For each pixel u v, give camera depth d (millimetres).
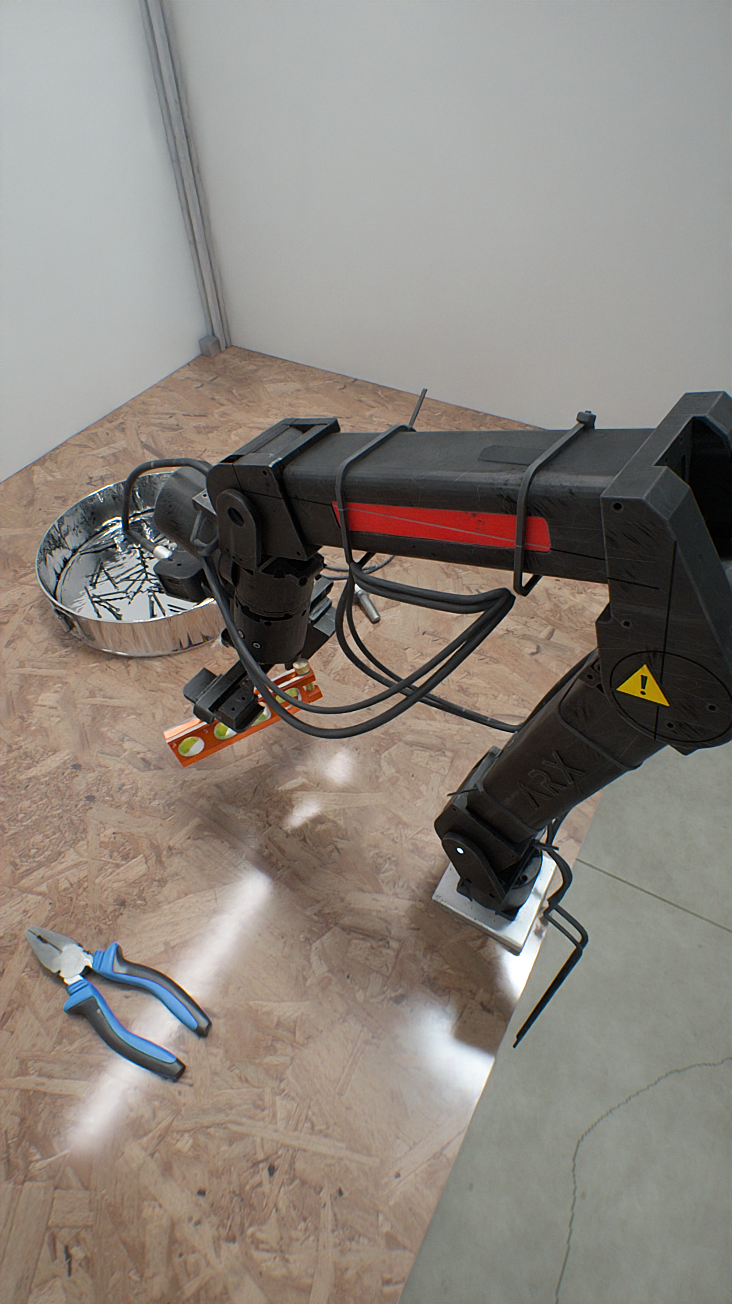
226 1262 434
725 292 825
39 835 633
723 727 258
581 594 827
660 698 268
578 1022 1272
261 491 366
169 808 649
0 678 761
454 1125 479
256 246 1120
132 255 1063
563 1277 1042
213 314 1228
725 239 790
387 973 547
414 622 803
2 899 594
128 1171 466
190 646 778
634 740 318
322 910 581
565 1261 1054
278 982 544
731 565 271
